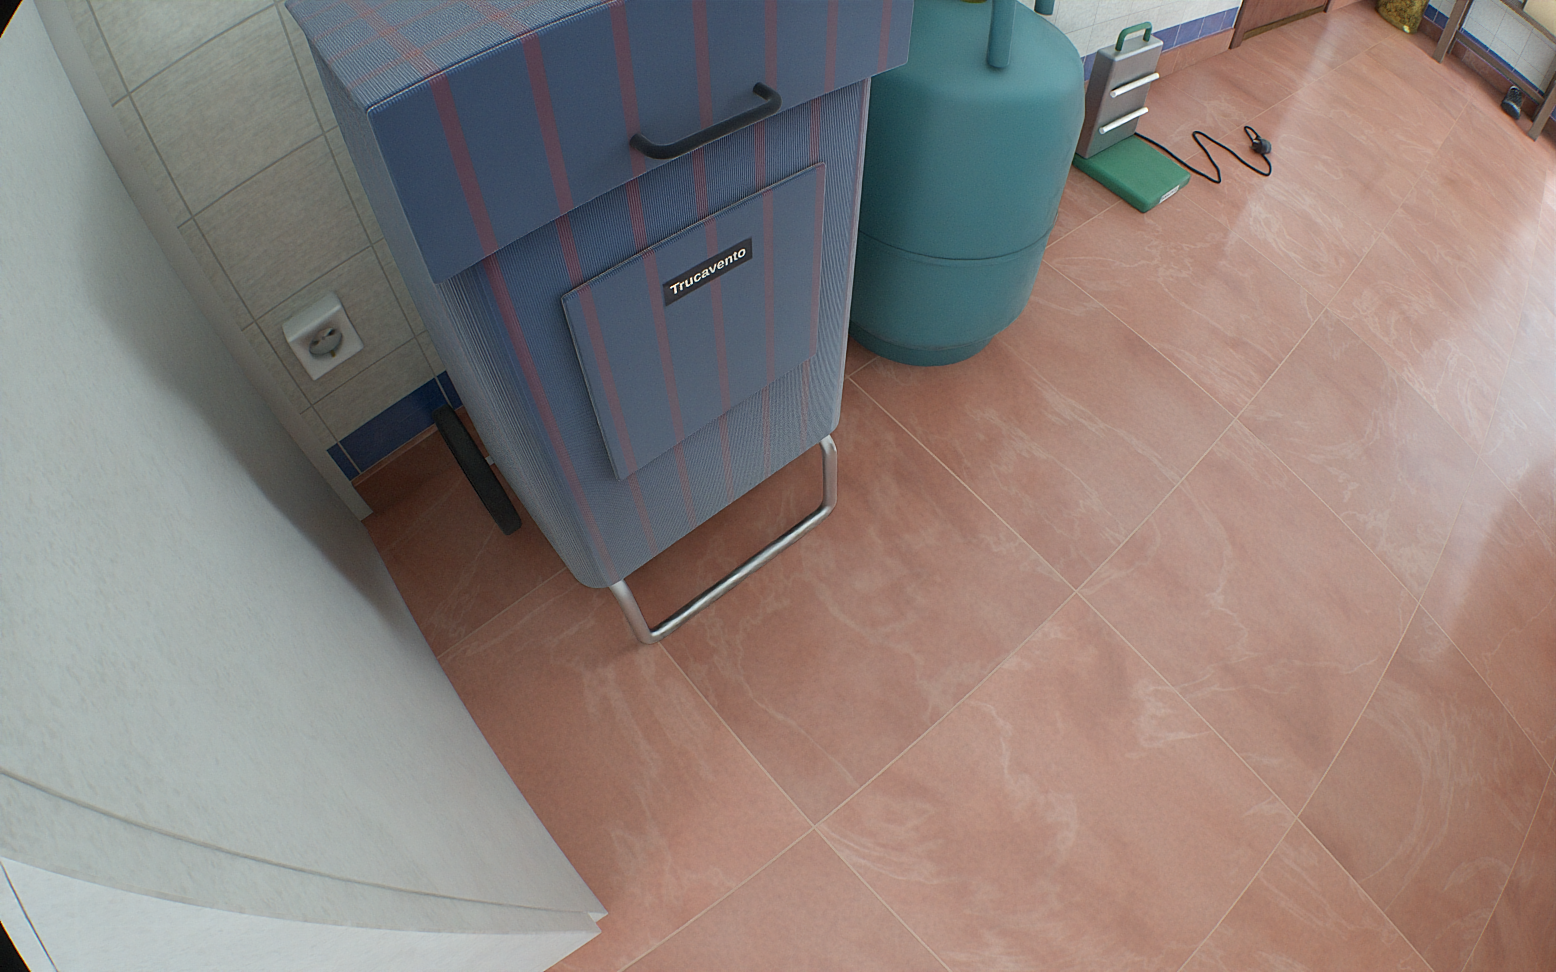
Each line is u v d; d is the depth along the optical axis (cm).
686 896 71.1
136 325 35.7
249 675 28.9
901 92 70.5
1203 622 86.7
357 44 31.0
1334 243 126.7
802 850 73.9
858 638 86.0
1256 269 120.2
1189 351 109.1
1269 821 73.5
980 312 93.4
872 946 68.6
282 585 42.2
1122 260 118.8
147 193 46.3
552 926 48.8
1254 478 97.5
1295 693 81.5
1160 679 83.1
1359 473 98.4
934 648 85.4
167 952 14.9
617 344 49.6
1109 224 123.5
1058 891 71.1
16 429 16.9
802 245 55.4
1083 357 107.5
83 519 19.9
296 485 63.3
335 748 34.1
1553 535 92.6
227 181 51.8
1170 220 125.4
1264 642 85.1
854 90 48.0
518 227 37.3
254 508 45.2
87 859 11.2
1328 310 116.2
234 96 47.1
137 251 41.5
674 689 82.6
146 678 19.4
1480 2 185.4
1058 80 70.1
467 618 86.0
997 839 74.3
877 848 74.0
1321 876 69.2
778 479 96.3
